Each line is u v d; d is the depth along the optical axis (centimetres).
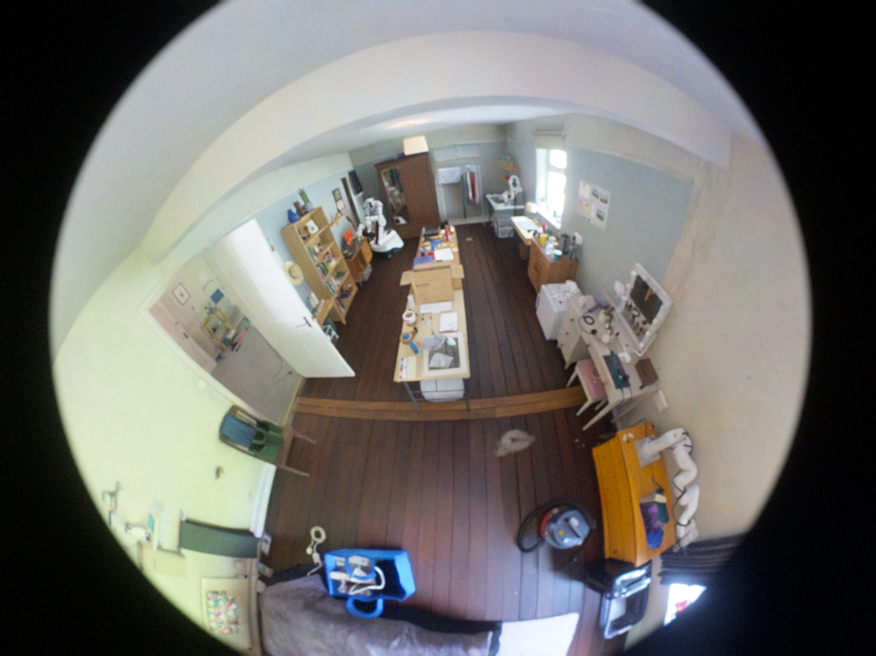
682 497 37.6
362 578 82.1
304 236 260.0
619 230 138.1
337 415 221.7
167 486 51.3
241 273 148.3
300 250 248.7
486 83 36.4
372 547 120.0
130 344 55.0
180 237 70.3
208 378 126.9
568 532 86.1
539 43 22.8
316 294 302.1
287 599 45.4
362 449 190.1
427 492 154.4
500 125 350.9
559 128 173.0
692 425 62.8
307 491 159.5
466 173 442.9
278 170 211.3
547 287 236.3
